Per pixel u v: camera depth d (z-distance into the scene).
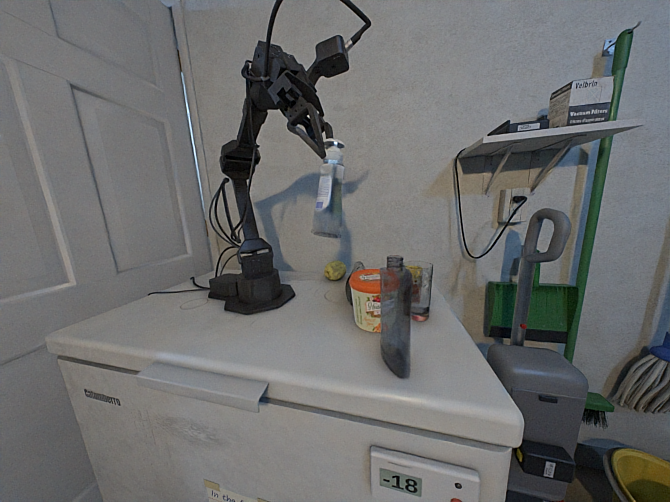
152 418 0.459
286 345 0.417
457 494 0.288
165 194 0.904
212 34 0.904
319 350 0.397
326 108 0.846
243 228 0.623
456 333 0.428
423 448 0.303
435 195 0.807
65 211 0.622
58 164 0.609
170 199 0.925
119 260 0.754
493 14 0.668
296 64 0.348
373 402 0.305
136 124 0.800
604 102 0.550
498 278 0.807
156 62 0.869
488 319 0.793
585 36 0.626
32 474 0.567
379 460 0.310
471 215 0.790
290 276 0.853
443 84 0.734
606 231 0.700
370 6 0.744
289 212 0.972
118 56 0.748
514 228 0.763
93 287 0.680
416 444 0.305
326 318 0.512
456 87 0.727
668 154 0.630
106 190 0.718
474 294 0.840
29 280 0.562
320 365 0.359
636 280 0.705
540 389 0.558
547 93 0.671
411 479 0.301
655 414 0.765
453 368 0.338
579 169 0.687
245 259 0.593
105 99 0.716
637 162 0.650
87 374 0.491
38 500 0.577
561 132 0.531
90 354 0.465
